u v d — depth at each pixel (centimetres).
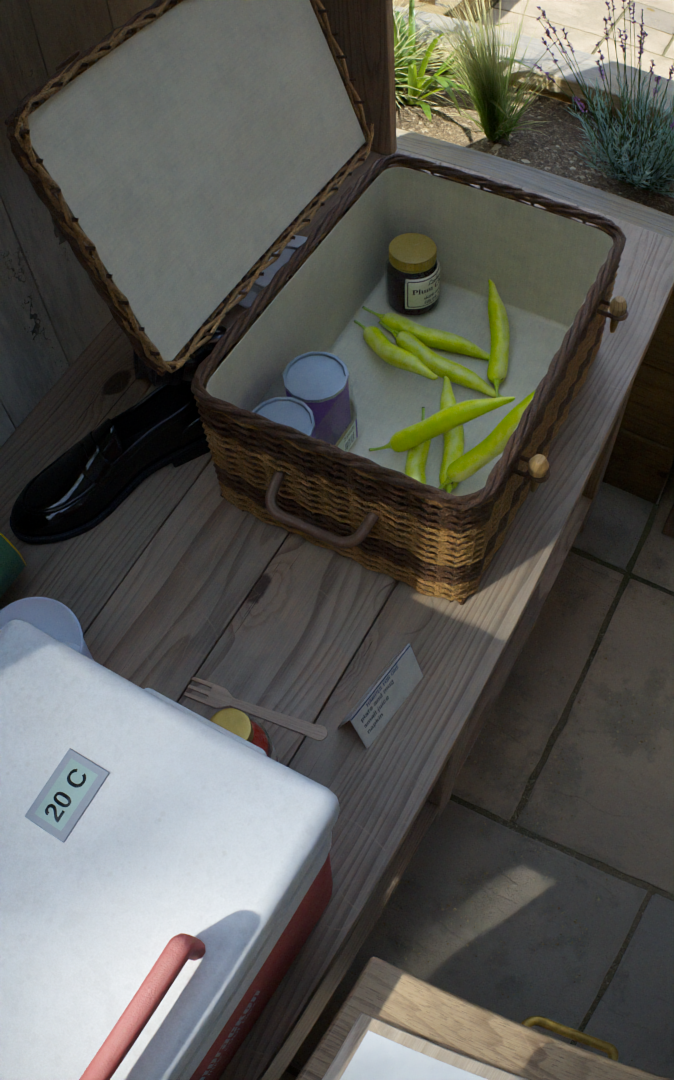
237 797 59.9
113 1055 47.4
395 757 92.5
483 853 161.0
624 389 114.6
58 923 55.8
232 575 104.5
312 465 90.6
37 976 53.9
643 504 196.1
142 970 54.1
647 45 378.4
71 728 63.0
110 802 60.1
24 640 66.7
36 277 108.1
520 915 154.4
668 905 152.5
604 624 183.0
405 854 148.2
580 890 155.8
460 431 107.5
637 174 158.7
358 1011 69.0
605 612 183.9
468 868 159.7
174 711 63.6
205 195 90.0
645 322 120.4
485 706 160.7
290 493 99.2
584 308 94.2
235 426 92.2
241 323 96.3
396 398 114.3
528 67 172.5
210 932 55.2
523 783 167.4
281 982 81.4
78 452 105.7
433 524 87.7
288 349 107.9
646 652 178.7
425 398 114.1
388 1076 65.4
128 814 59.6
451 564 92.9
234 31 86.5
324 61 99.2
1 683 65.0
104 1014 52.5
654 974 146.0
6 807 60.1
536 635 182.5
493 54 153.9
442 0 366.8
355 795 90.7
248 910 55.9
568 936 151.6
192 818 59.3
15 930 55.6
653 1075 63.4
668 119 160.8
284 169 98.7
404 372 116.4
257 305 97.3
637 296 123.0
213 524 108.1
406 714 94.8
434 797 149.2
